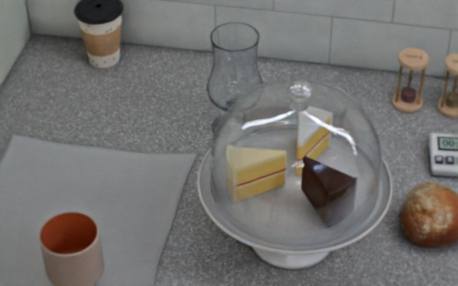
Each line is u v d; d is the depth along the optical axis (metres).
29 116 1.513
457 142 1.419
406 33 1.538
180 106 1.529
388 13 1.519
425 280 1.247
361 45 1.571
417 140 1.462
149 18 1.616
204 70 1.601
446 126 1.487
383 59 1.581
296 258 1.262
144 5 1.600
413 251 1.287
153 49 1.649
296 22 1.565
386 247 1.294
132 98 1.545
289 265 1.261
